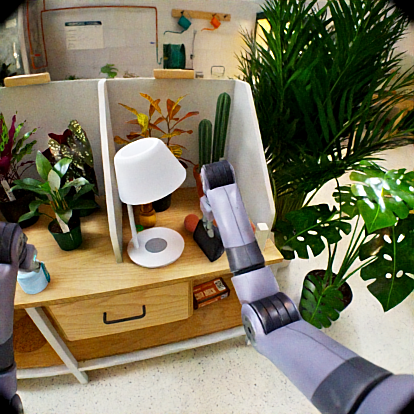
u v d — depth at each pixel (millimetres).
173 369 1053
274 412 919
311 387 261
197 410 919
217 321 1081
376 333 1222
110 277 708
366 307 1365
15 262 360
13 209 793
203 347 1149
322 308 832
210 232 701
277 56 962
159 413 899
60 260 747
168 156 614
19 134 837
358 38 635
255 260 450
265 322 385
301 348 304
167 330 1031
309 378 268
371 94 799
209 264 774
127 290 689
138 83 871
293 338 329
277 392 987
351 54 708
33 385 917
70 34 2486
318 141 1043
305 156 991
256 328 390
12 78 721
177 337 1008
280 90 943
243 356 1120
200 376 1035
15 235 352
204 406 933
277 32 891
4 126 763
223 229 481
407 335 1201
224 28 2926
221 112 897
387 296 787
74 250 788
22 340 915
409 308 1352
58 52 2555
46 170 686
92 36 2570
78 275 705
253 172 913
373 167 810
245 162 970
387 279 766
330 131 1202
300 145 1119
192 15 2731
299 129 1076
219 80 948
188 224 870
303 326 358
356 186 749
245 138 944
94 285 680
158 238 838
